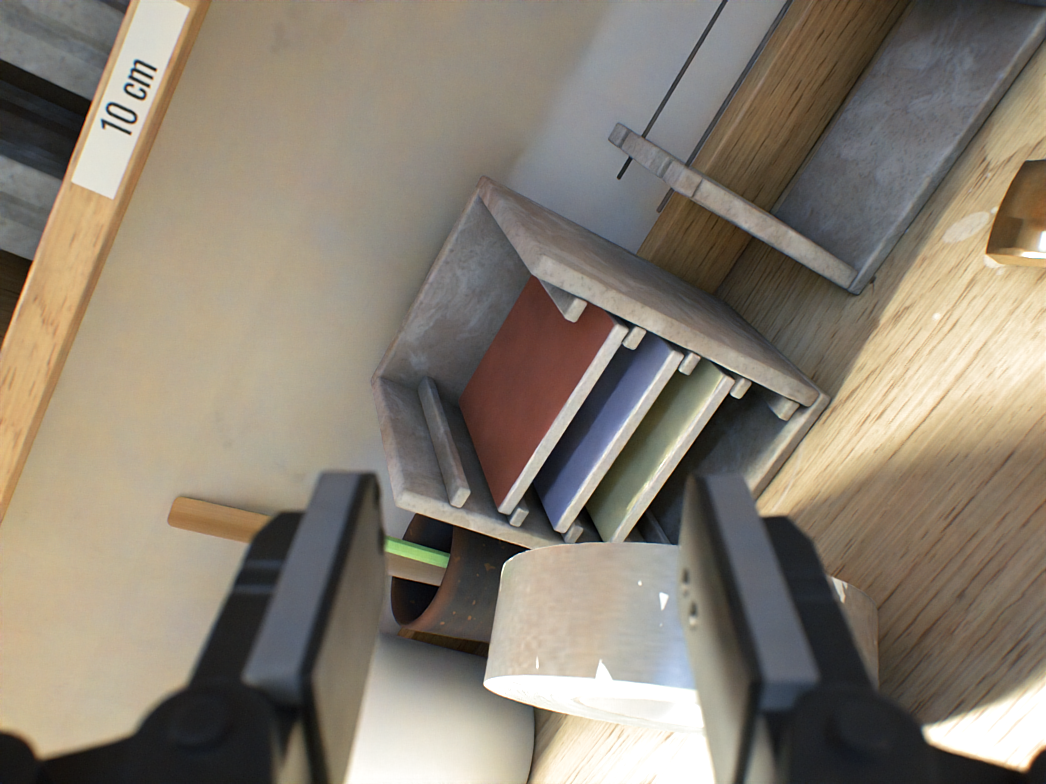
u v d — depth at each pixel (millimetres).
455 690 492
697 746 396
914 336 375
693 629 109
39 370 278
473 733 484
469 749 480
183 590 538
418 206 458
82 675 550
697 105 469
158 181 420
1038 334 325
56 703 556
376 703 461
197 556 529
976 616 308
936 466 343
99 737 578
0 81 350
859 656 90
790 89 458
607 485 430
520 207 398
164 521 511
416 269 475
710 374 391
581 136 461
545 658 278
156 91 248
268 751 74
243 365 477
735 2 447
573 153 465
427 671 492
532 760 501
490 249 436
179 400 477
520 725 502
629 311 352
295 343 478
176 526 496
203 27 393
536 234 361
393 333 489
